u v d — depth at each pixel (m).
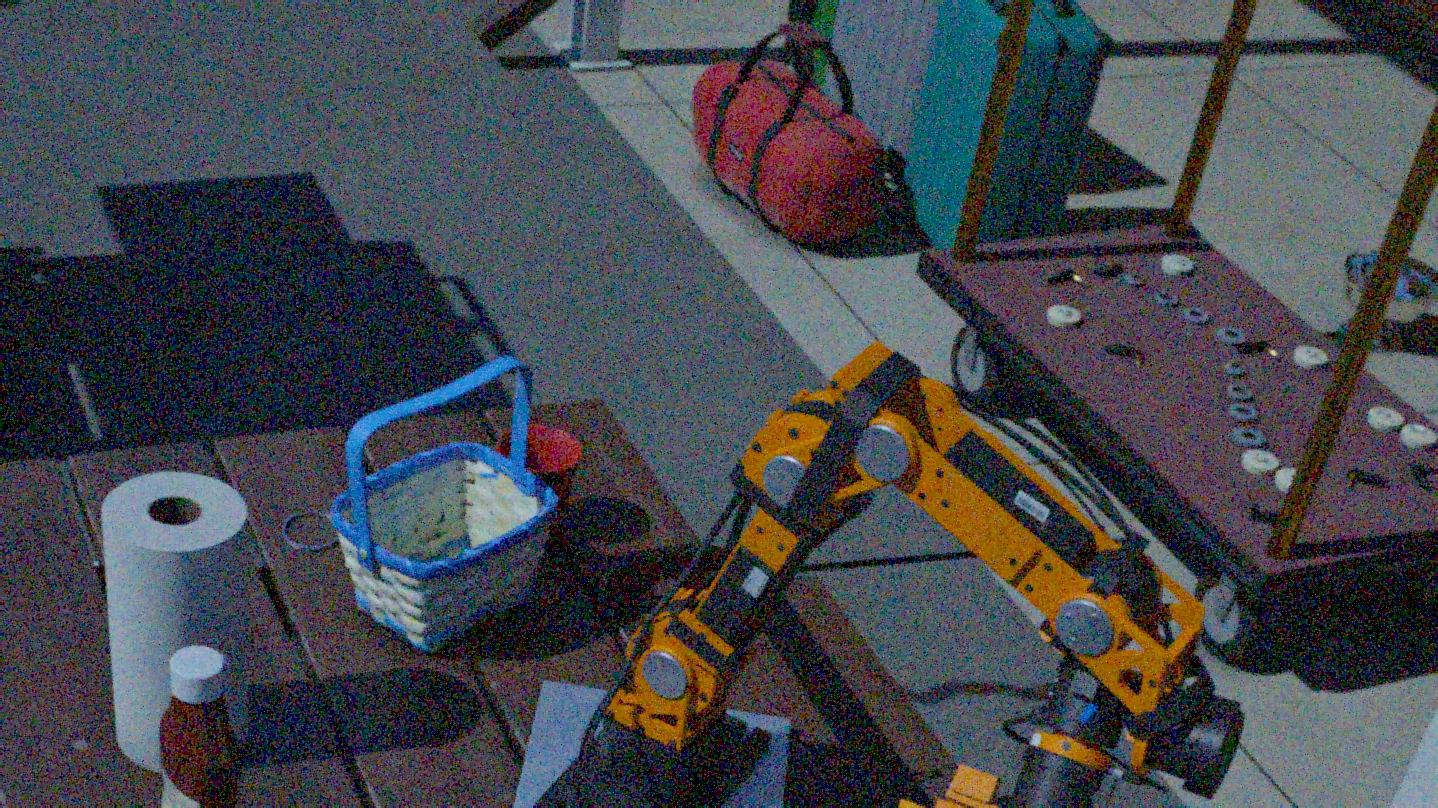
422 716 1.858
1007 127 3.866
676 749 1.722
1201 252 3.843
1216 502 3.198
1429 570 3.410
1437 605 3.416
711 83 4.238
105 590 1.998
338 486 2.111
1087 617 1.433
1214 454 3.305
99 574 2.016
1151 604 1.462
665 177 4.371
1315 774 3.115
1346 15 5.569
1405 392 4.036
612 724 1.737
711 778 1.800
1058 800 1.498
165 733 1.597
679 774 1.737
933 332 4.001
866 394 1.445
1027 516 1.453
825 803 1.832
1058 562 1.435
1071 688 1.490
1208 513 3.172
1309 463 2.988
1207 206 4.569
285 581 1.983
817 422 1.497
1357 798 3.083
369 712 1.854
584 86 4.668
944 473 1.446
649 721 1.718
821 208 4.094
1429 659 3.372
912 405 1.498
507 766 1.821
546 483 2.020
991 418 1.491
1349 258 4.139
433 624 1.886
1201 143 3.750
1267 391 3.478
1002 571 1.456
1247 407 3.408
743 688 1.941
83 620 1.905
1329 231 4.544
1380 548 3.153
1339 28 5.490
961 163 3.965
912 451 1.442
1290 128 4.949
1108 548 1.474
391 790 1.781
